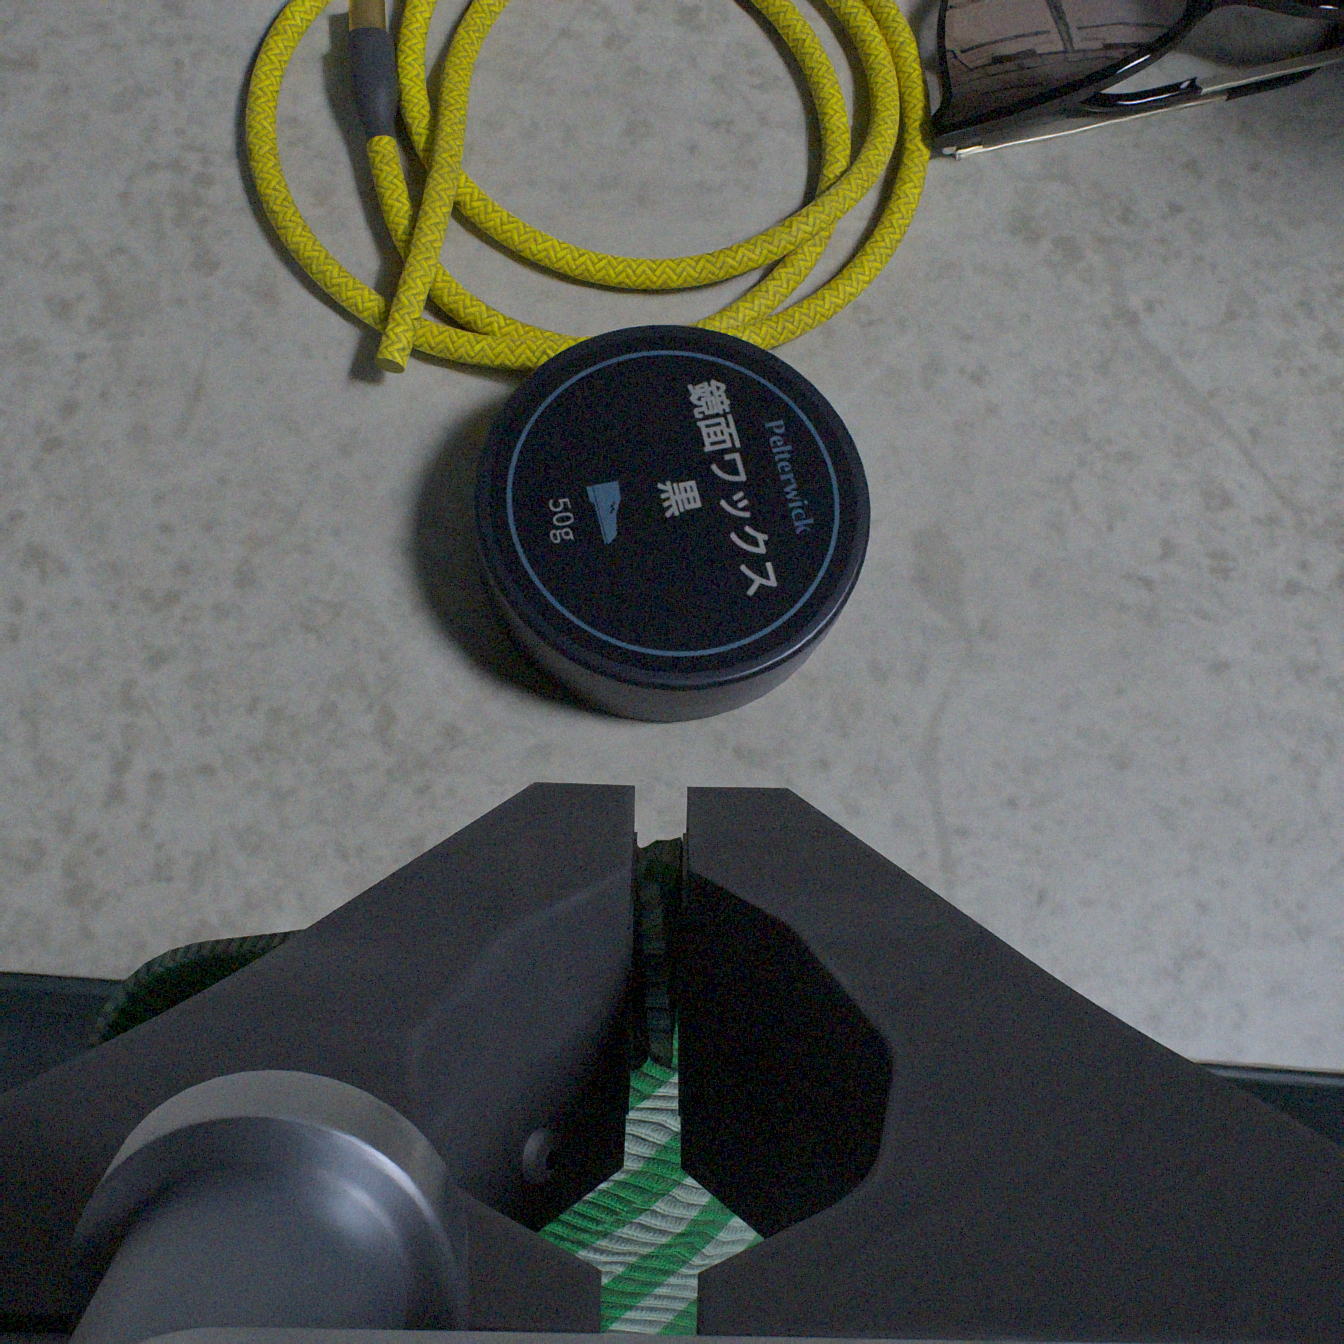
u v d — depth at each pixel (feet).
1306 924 1.170
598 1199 0.632
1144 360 1.297
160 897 1.111
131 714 1.146
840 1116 0.378
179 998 0.652
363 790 1.144
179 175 1.276
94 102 1.289
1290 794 1.199
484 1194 0.395
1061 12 1.304
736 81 1.344
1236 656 1.228
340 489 1.209
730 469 1.147
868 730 1.187
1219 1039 1.141
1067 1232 0.284
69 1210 0.284
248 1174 0.232
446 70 1.291
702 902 0.437
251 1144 0.235
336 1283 0.219
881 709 1.193
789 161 1.325
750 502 1.141
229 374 1.229
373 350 1.245
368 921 0.403
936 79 1.361
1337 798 1.201
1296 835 1.190
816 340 1.279
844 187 1.271
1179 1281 0.272
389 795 1.144
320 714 1.157
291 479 1.208
